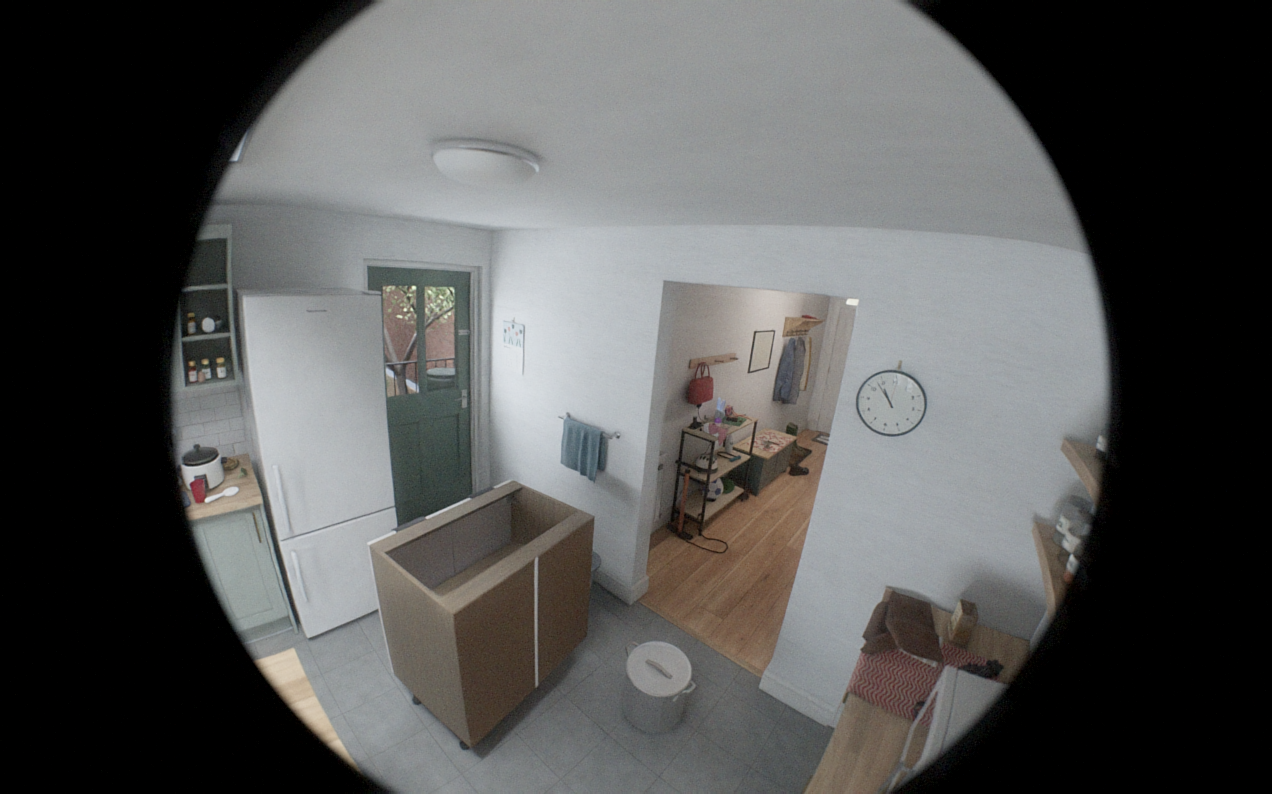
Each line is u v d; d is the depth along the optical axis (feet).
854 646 5.650
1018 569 4.226
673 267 6.775
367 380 6.422
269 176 4.049
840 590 5.709
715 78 1.829
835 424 5.492
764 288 5.862
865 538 5.409
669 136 2.693
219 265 5.767
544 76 1.944
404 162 3.729
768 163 3.018
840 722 3.283
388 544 5.155
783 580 9.694
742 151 2.827
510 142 3.059
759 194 4.013
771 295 14.126
